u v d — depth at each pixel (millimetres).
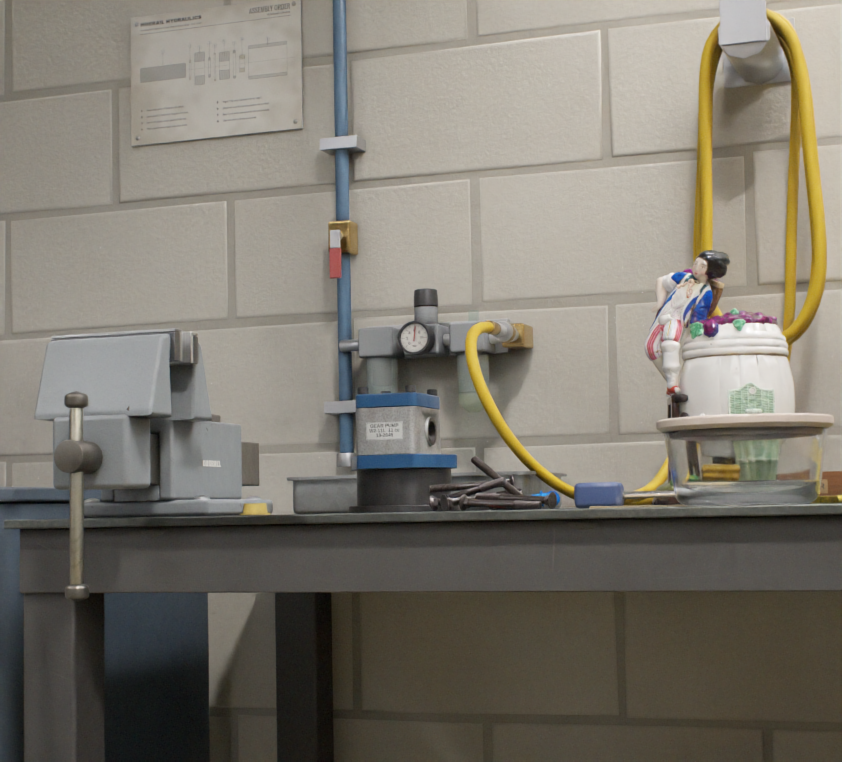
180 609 2354
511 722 2359
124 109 2635
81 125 2661
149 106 2613
